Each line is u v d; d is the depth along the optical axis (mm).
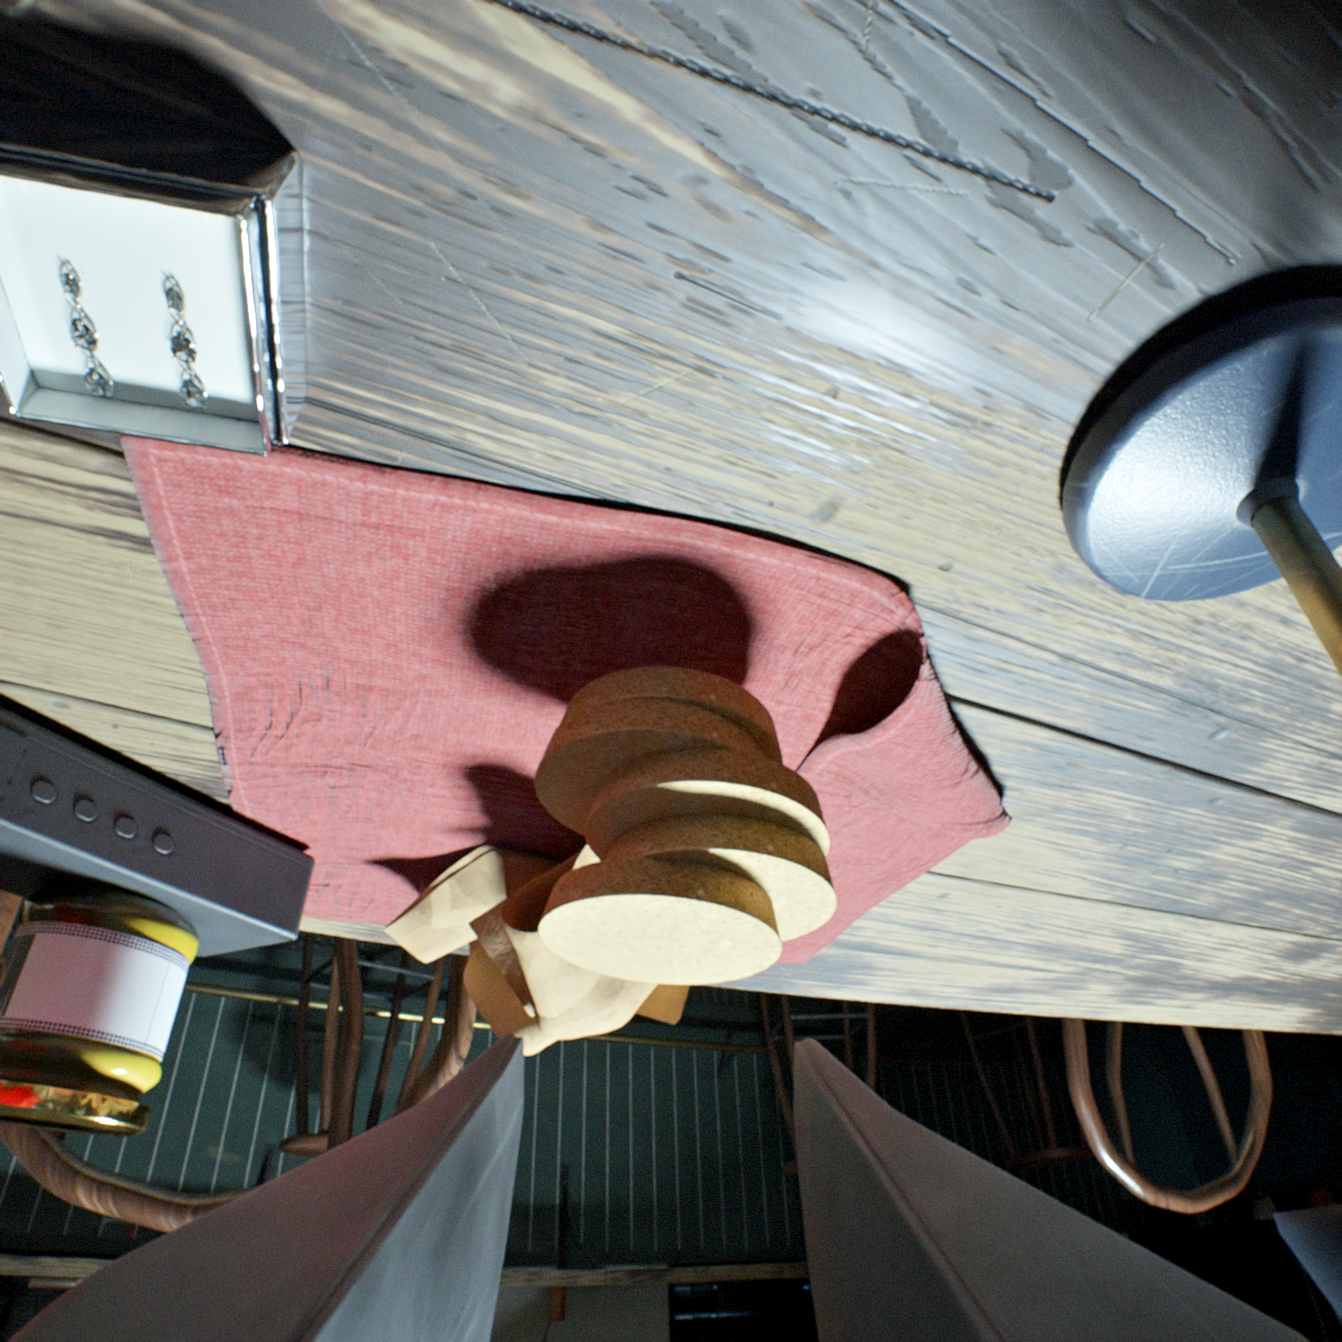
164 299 152
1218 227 164
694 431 204
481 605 250
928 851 397
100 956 294
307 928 461
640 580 244
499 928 357
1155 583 231
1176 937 530
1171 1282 58
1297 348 172
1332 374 176
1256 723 320
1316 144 150
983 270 172
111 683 276
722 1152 2997
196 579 236
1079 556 229
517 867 369
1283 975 628
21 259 144
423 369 187
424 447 205
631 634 263
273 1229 64
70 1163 525
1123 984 613
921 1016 3623
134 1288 55
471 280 171
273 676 274
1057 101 145
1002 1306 56
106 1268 57
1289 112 145
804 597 251
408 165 152
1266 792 373
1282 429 186
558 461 210
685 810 240
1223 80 141
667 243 166
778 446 208
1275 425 185
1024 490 221
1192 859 426
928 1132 86
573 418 200
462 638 262
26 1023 275
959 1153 81
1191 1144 3450
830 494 221
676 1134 2964
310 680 276
